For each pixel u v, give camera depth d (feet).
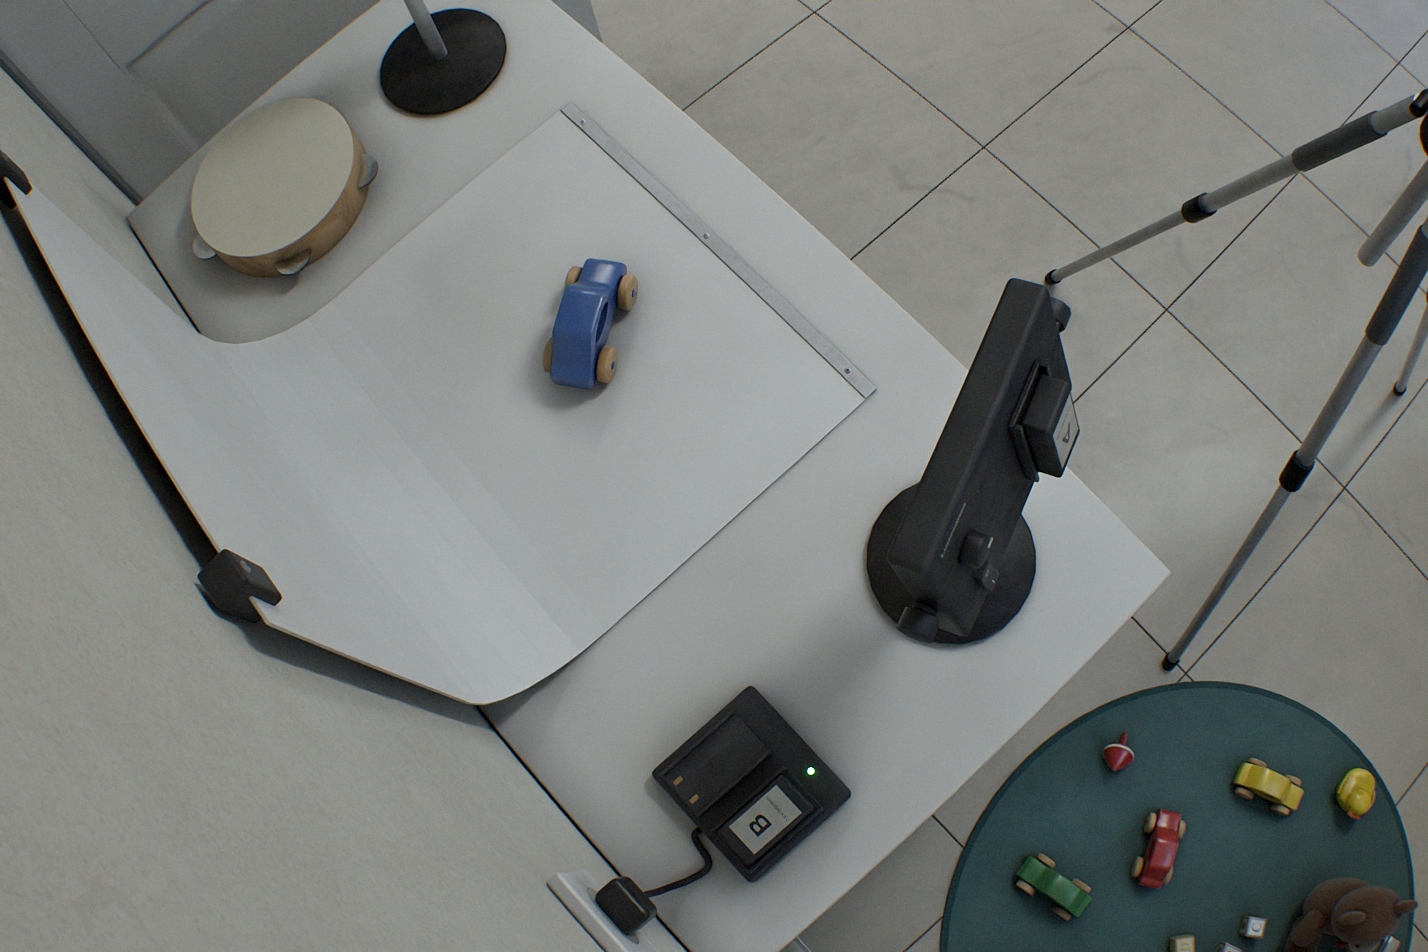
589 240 3.662
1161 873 5.427
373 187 3.814
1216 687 5.840
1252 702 5.795
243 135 3.758
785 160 6.987
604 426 3.474
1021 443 2.339
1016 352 2.253
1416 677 5.739
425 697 2.801
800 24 7.292
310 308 3.698
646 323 3.560
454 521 3.400
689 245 3.625
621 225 3.668
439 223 3.734
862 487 3.362
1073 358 6.465
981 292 6.628
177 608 1.642
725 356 3.506
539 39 3.937
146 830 1.043
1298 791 5.526
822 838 3.085
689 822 3.128
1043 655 3.176
